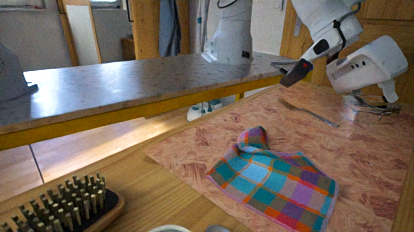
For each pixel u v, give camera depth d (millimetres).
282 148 381
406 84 1363
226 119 475
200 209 265
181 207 268
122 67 745
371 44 412
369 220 254
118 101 486
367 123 465
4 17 2912
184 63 810
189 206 269
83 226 223
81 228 221
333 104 557
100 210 240
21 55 3146
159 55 2320
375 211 265
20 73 515
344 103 491
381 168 337
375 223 250
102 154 1872
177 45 2284
